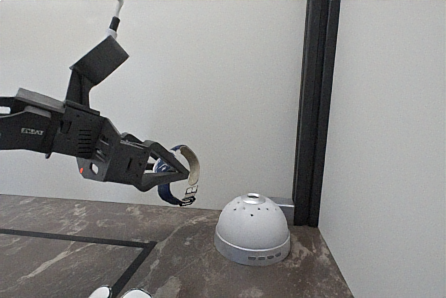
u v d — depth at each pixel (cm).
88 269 28.6
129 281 26.7
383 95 20.7
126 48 41.9
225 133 42.4
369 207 22.3
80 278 27.1
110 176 19.2
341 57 31.5
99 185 48.0
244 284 26.5
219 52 39.9
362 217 23.7
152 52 41.4
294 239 35.7
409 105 17.1
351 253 25.9
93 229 37.7
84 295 24.7
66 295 24.7
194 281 26.9
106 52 22.0
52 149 21.1
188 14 39.4
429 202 14.8
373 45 22.8
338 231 30.0
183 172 29.0
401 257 17.3
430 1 15.4
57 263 29.6
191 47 40.3
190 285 26.3
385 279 19.2
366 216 22.8
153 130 44.1
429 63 15.3
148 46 41.3
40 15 42.9
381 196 20.3
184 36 40.2
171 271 28.4
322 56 35.0
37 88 45.7
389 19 20.2
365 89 24.1
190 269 28.8
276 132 41.1
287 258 31.2
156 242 34.3
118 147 19.2
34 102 19.3
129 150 19.8
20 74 45.7
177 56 41.0
